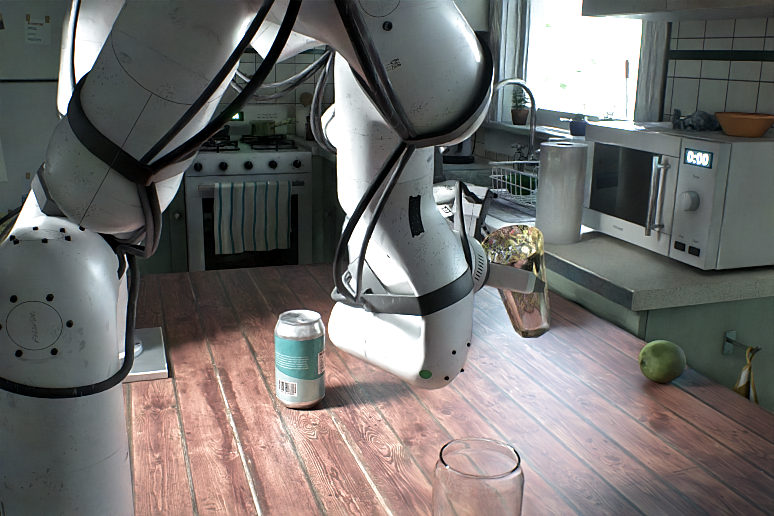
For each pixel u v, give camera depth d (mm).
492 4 3168
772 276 1560
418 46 504
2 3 3027
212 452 889
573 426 969
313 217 3775
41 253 495
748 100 1917
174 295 1468
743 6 1537
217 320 1334
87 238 556
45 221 569
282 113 4122
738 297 1532
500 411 1008
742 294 1534
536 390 1074
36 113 3170
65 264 497
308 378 987
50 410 508
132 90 480
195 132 515
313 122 1045
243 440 918
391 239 646
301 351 975
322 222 3797
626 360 1188
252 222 3566
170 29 476
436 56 516
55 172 492
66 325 490
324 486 823
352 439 927
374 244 727
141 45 478
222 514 768
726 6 1556
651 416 999
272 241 3630
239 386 1069
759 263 1586
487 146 3302
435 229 662
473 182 2967
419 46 504
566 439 935
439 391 1066
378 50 491
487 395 1056
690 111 2120
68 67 926
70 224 572
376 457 886
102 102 483
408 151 561
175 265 3611
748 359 1507
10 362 492
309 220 3731
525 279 832
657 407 1026
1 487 535
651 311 1480
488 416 993
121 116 482
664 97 2222
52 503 526
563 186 1766
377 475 847
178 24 477
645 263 1643
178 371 1115
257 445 907
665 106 2218
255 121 4018
